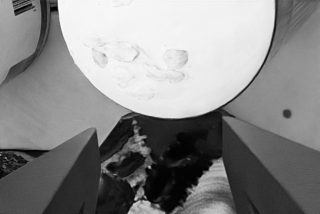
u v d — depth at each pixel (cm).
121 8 17.9
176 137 28.1
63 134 37.7
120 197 26.3
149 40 18.0
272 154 9.7
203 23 17.3
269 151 9.8
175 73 18.3
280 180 8.7
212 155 27.2
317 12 26.4
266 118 29.8
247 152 10.3
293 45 27.6
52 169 10.5
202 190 25.9
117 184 26.6
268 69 28.7
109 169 27.2
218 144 28.3
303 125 28.8
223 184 27.1
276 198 8.8
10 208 9.1
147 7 17.6
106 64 19.4
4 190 9.9
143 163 26.5
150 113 20.6
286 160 9.4
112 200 26.7
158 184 25.7
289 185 8.4
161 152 27.0
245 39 17.4
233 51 17.6
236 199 11.6
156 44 18.0
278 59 28.3
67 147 11.6
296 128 29.1
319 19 26.5
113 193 26.8
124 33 18.1
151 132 28.4
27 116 38.8
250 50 17.7
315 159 9.2
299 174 8.8
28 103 38.3
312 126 28.6
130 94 19.8
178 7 17.3
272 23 17.4
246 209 10.8
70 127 37.1
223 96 18.9
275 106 29.3
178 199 24.9
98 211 27.1
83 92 35.6
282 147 9.9
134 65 18.8
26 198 9.4
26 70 37.3
